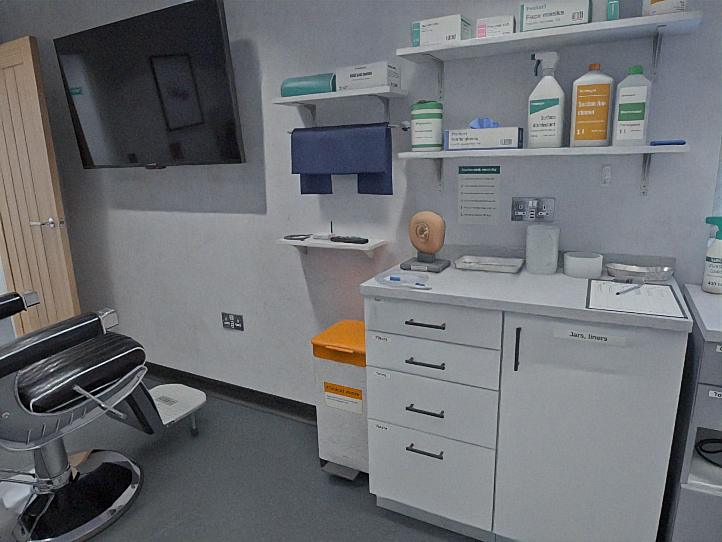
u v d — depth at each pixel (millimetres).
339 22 1880
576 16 1349
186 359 2786
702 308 1264
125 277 2893
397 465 1659
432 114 1635
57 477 1825
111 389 1756
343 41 1890
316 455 2147
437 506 1617
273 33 2032
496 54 1626
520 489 1456
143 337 2939
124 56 2246
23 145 2682
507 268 1617
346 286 2140
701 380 1166
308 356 2335
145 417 2010
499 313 1367
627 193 1538
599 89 1390
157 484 1979
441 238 1686
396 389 1592
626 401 1253
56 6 2664
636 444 1264
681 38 1380
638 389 1232
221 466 2088
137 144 2392
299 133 1953
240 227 2361
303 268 2232
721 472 1270
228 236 2413
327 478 1989
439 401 1524
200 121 2150
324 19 1907
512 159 1686
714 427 1174
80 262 3089
